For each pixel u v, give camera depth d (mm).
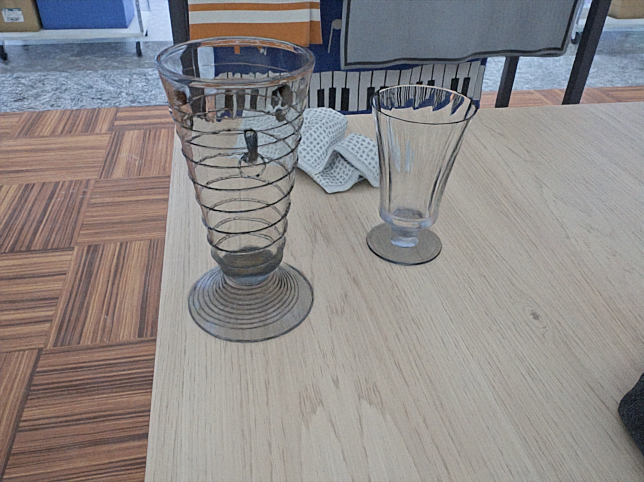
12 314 1460
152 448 350
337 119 702
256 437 359
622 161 716
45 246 1717
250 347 426
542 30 952
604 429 372
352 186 640
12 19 3162
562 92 3033
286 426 367
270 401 384
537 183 659
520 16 940
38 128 2448
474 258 530
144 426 1186
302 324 448
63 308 1485
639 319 464
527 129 794
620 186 659
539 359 423
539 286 497
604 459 352
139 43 3316
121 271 1624
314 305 468
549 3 925
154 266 1649
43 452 1126
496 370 413
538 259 531
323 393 391
